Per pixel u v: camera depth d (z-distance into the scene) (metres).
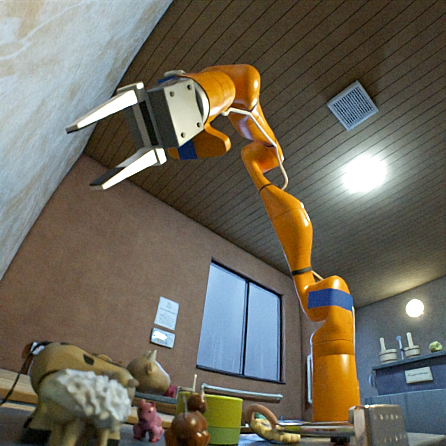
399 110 1.759
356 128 1.952
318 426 0.225
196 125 0.288
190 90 0.269
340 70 1.613
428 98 1.632
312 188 2.505
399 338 3.612
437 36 1.317
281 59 1.617
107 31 0.824
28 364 1.329
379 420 0.212
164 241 2.614
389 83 1.613
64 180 2.113
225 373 2.339
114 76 1.513
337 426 0.212
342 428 0.208
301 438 0.362
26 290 1.531
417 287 3.882
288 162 2.301
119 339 1.857
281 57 1.605
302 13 1.355
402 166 2.160
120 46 1.134
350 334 0.488
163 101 0.235
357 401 0.400
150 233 2.540
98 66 1.043
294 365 3.040
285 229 0.615
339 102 1.762
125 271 2.174
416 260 3.296
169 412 0.641
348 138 2.036
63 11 0.489
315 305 0.543
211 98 0.299
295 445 0.279
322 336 0.489
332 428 0.214
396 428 0.229
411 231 2.834
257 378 2.540
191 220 3.009
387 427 0.217
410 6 1.226
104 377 0.134
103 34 0.810
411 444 0.261
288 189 2.551
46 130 0.931
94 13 0.628
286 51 1.568
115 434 0.154
